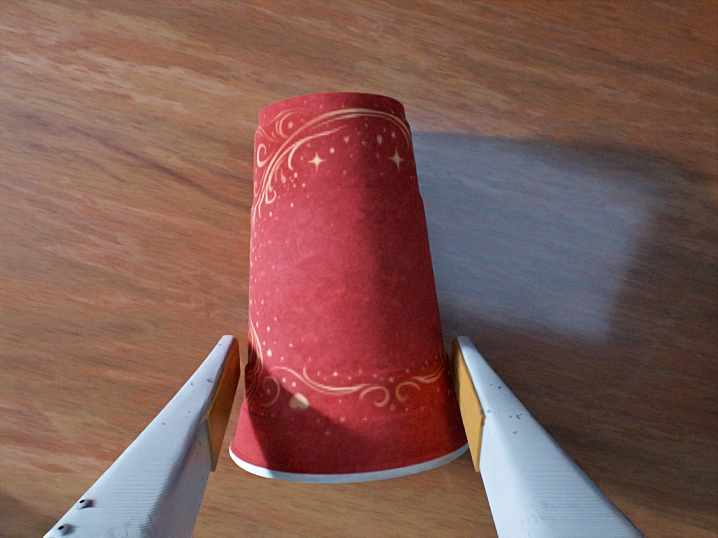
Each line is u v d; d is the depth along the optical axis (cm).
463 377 17.3
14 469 24.2
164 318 23.5
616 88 22.6
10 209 22.8
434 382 17.9
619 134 22.8
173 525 12.2
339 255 17.2
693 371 24.1
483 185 23.0
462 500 24.7
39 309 23.4
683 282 23.6
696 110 22.8
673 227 23.3
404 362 17.4
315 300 17.1
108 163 22.7
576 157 22.9
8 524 24.5
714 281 23.7
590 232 23.3
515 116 22.7
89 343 23.6
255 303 18.6
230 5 22.0
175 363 23.7
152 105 22.4
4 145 22.5
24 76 22.2
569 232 23.3
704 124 22.8
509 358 23.9
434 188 23.0
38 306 23.3
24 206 22.8
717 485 24.8
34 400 23.9
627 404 24.3
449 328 23.7
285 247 17.6
